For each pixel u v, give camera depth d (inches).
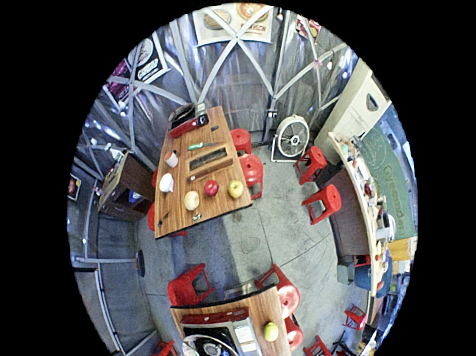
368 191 20.14
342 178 34.70
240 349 9.58
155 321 30.78
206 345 9.26
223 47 21.69
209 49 20.58
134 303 25.02
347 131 29.17
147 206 46.01
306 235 46.16
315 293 38.21
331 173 56.88
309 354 21.73
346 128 28.40
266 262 43.39
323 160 36.87
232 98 63.20
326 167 57.94
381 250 13.56
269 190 51.71
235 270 42.50
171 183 18.35
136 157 35.62
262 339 12.57
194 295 25.43
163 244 44.11
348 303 32.56
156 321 30.95
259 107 45.77
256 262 43.42
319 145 52.70
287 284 25.21
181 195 19.55
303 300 37.79
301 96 45.12
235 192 17.19
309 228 47.02
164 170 21.41
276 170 54.88
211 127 24.12
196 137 23.99
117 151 14.86
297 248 44.69
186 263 42.47
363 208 19.81
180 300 23.03
